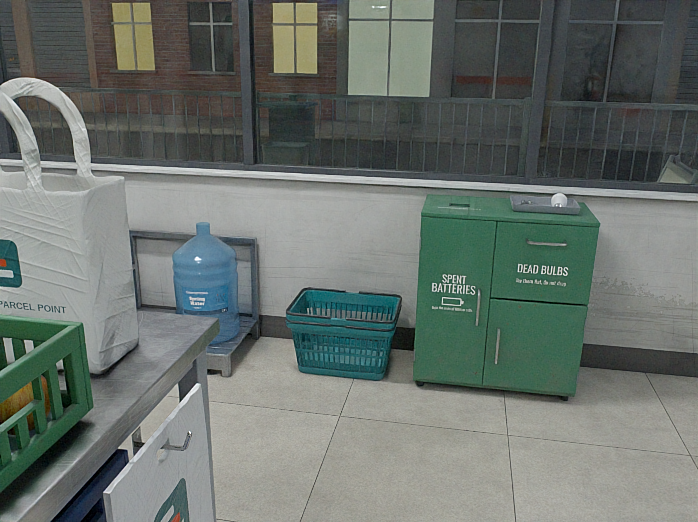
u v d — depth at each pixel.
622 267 2.536
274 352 2.774
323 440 2.140
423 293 2.350
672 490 1.916
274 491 1.882
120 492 0.735
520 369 2.371
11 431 0.720
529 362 2.356
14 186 0.962
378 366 2.585
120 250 0.927
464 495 1.880
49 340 0.713
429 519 1.778
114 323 0.926
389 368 2.649
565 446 2.129
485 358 2.384
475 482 1.939
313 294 2.751
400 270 2.711
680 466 2.031
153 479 0.813
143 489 0.790
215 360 2.533
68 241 0.843
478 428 2.226
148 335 1.036
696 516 1.806
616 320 2.606
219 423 2.227
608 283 2.565
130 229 2.859
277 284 2.837
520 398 2.430
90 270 0.854
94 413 0.807
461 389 2.489
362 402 2.382
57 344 0.717
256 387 2.476
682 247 2.470
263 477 1.944
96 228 0.861
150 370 0.921
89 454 0.735
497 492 1.895
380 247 2.696
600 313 2.609
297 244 2.761
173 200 2.805
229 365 2.546
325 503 1.835
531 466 2.020
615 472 1.997
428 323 2.383
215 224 2.803
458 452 2.087
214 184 2.746
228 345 2.604
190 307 2.554
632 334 2.611
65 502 0.741
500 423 2.259
